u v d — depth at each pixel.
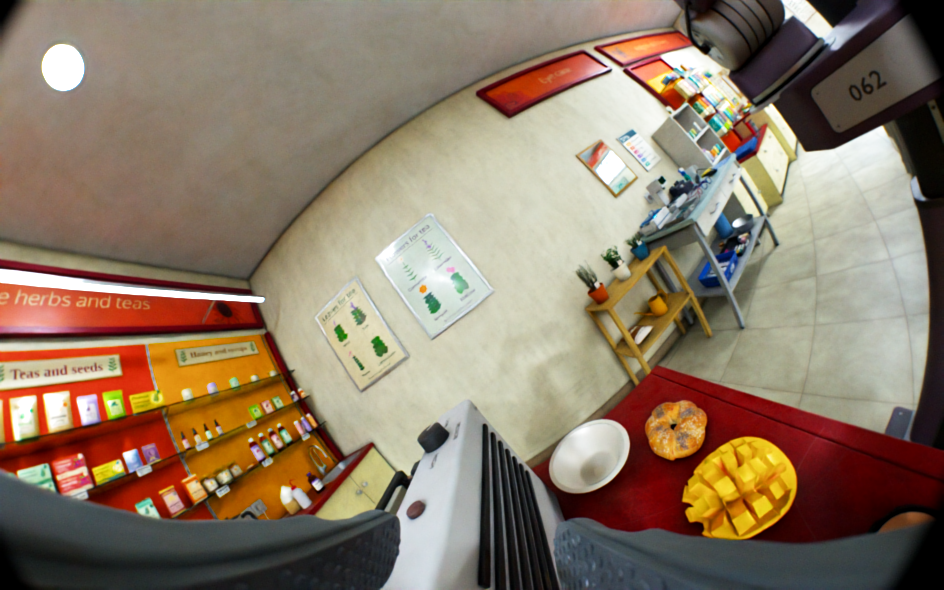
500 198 1.446
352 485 0.980
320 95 0.941
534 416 1.300
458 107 1.559
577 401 1.273
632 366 1.240
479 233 1.442
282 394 1.357
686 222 0.806
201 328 0.959
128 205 0.395
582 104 1.433
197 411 0.672
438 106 1.584
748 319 0.692
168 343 0.682
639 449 0.203
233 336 1.237
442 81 1.392
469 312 1.409
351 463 1.120
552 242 1.381
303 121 1.015
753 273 0.813
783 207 0.688
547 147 1.437
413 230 1.487
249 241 1.414
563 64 1.472
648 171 1.321
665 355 1.190
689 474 0.120
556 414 1.283
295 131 1.033
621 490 0.170
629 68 1.345
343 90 1.013
